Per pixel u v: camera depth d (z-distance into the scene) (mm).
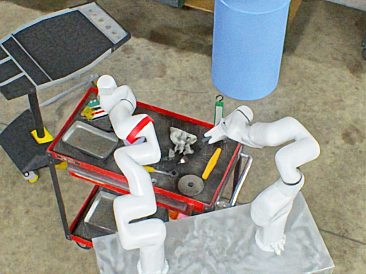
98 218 3827
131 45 4938
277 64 4490
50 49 3848
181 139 3239
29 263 3797
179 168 3150
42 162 4109
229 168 3150
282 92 4659
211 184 3095
